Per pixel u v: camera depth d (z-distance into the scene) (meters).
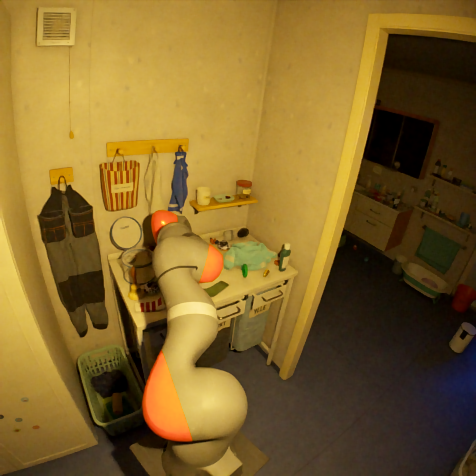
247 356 2.133
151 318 1.168
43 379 0.903
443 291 2.858
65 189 1.198
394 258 3.677
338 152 1.276
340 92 1.187
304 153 1.449
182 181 1.512
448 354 2.284
